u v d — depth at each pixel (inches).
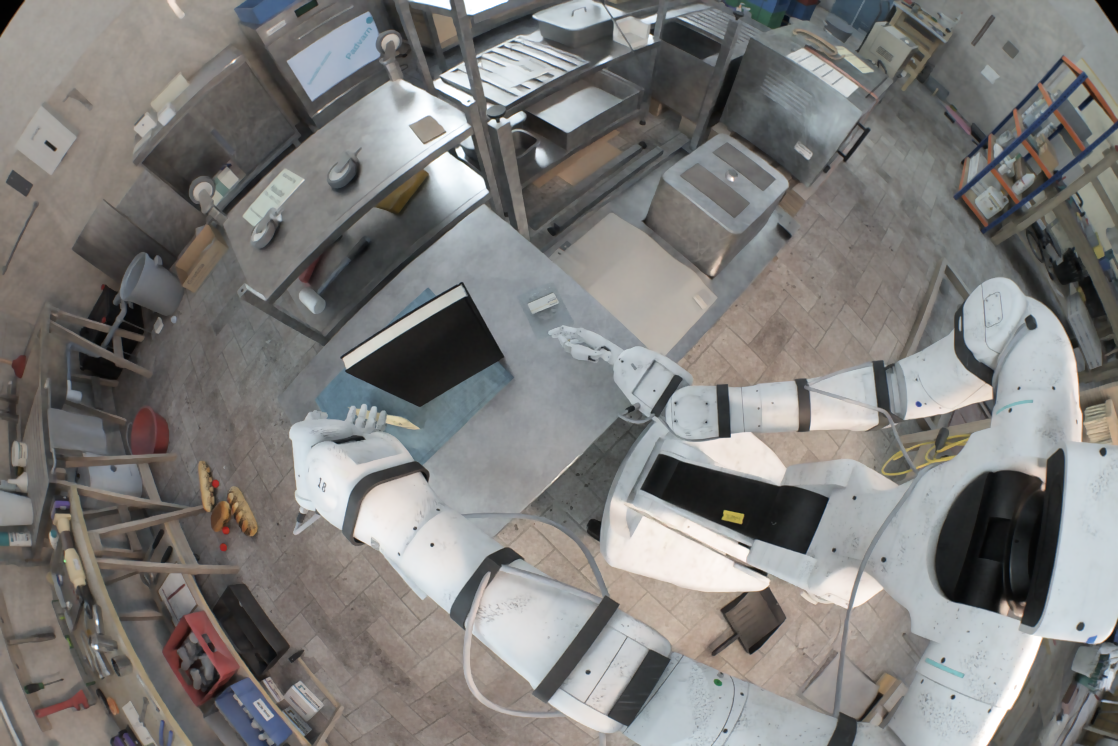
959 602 6.52
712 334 57.53
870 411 17.30
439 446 30.62
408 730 44.75
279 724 33.41
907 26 63.28
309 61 45.99
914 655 42.89
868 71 38.87
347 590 50.36
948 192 66.03
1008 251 62.19
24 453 20.74
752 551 22.80
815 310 58.11
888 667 43.11
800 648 46.11
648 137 66.93
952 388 11.78
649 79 53.52
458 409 31.22
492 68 43.36
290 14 34.74
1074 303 43.35
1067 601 2.30
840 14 81.60
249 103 48.85
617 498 40.64
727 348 56.99
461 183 47.04
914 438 48.10
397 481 13.03
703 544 39.98
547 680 8.84
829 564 14.79
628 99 56.65
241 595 46.94
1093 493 2.56
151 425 56.75
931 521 9.23
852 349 56.45
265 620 47.51
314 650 47.80
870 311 57.95
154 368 60.21
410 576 11.57
